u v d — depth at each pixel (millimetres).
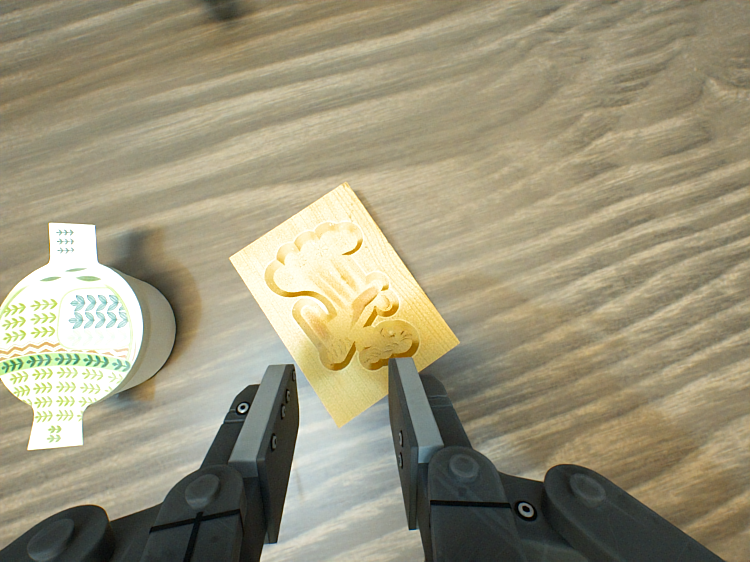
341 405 163
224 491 56
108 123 201
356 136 201
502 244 193
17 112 202
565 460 179
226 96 204
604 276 191
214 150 199
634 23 210
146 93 204
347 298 174
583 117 202
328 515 175
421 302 169
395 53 207
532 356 185
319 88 204
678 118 203
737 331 187
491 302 189
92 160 198
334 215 174
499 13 211
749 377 184
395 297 170
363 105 203
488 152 200
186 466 178
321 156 199
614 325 188
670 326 188
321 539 174
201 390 183
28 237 193
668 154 200
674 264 192
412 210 195
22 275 190
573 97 204
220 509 53
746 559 173
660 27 210
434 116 202
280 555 173
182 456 179
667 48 208
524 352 186
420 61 207
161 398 182
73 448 179
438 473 59
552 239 193
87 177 197
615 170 199
